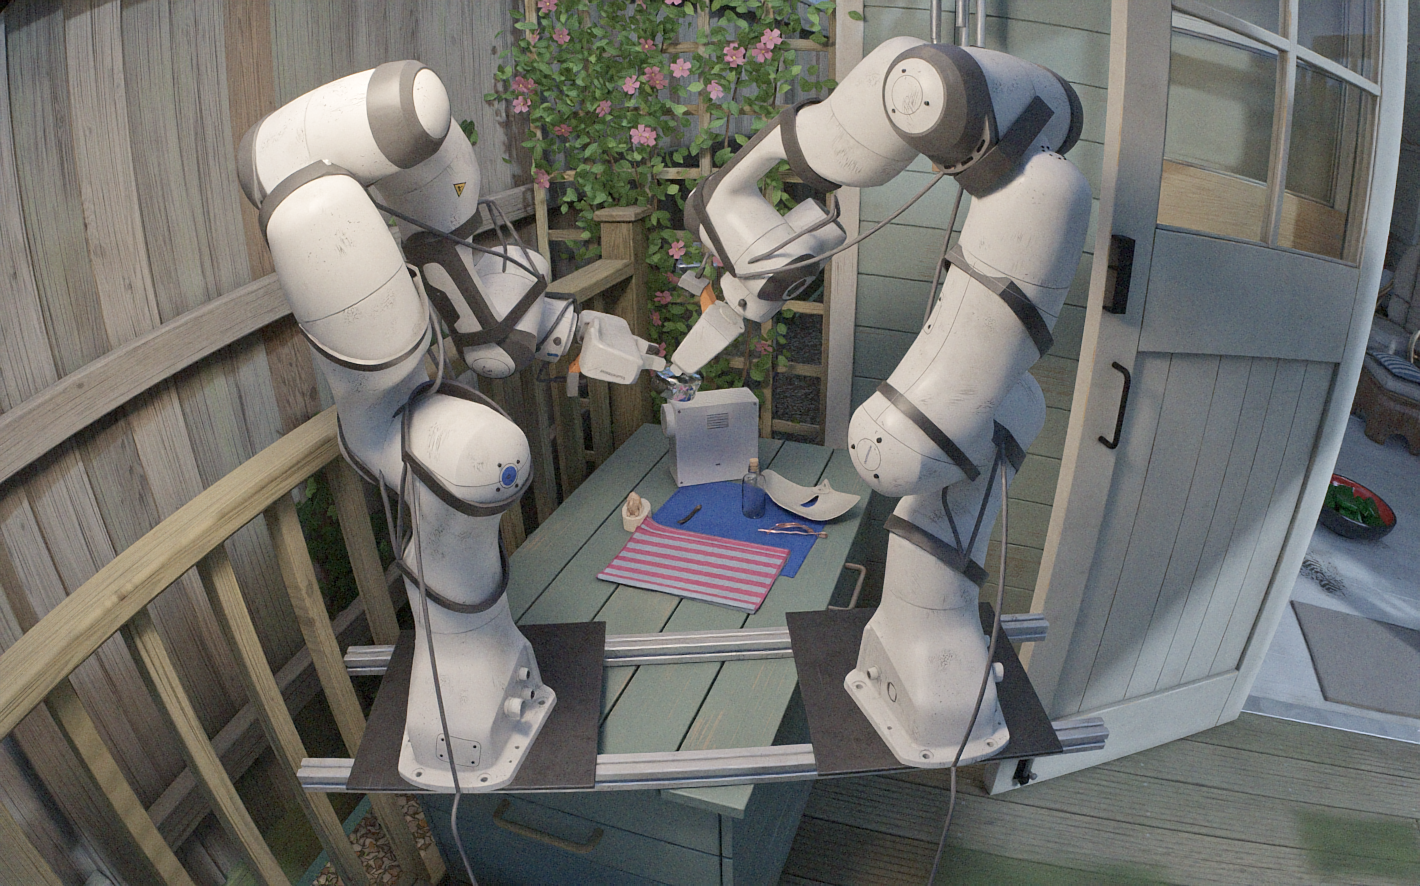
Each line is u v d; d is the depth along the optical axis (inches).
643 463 61.70
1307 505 53.36
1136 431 45.79
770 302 41.28
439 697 31.05
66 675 22.31
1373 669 72.26
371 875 56.09
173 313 36.76
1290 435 49.35
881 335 62.36
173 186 33.49
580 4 51.97
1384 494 109.41
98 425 33.50
